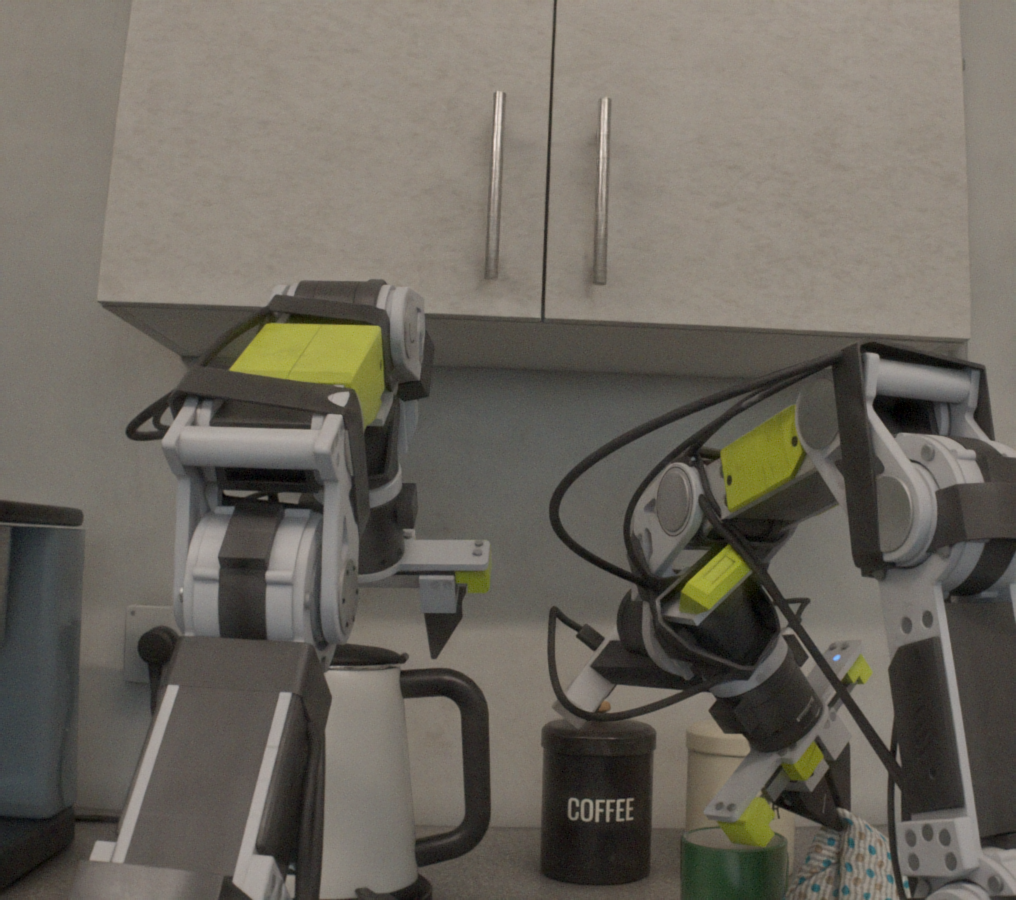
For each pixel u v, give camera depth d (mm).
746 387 591
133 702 1273
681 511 728
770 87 1112
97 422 1306
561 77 1093
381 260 1056
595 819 1073
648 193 1088
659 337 1135
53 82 1347
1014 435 1410
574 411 1361
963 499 539
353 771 906
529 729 1314
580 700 803
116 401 1311
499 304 1062
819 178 1106
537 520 1342
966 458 553
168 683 506
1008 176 1450
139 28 1060
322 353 617
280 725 492
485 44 1090
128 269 1033
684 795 1321
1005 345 1423
